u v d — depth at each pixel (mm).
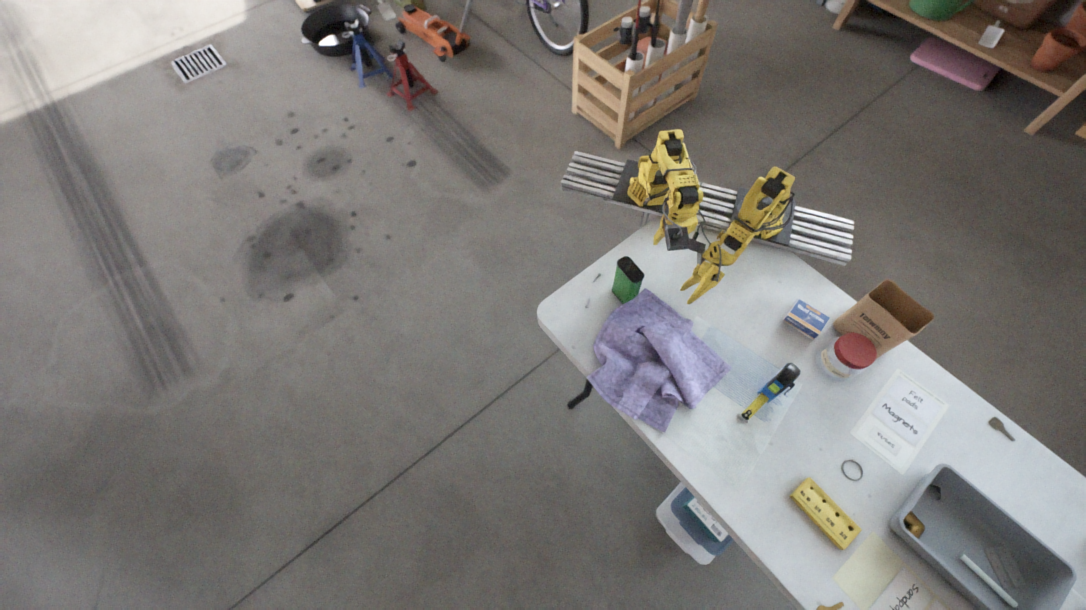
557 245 2120
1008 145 2354
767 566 888
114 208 2260
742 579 1510
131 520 1620
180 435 1752
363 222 2197
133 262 2114
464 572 1532
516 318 1954
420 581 1522
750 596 1488
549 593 1501
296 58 2763
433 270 2069
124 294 2038
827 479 957
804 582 875
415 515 1613
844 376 1015
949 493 934
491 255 2101
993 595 858
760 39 2774
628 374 1058
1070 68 2284
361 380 1840
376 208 2235
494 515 1609
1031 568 876
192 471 1692
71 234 2192
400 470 1682
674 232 962
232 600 1506
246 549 1573
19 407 1812
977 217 2153
